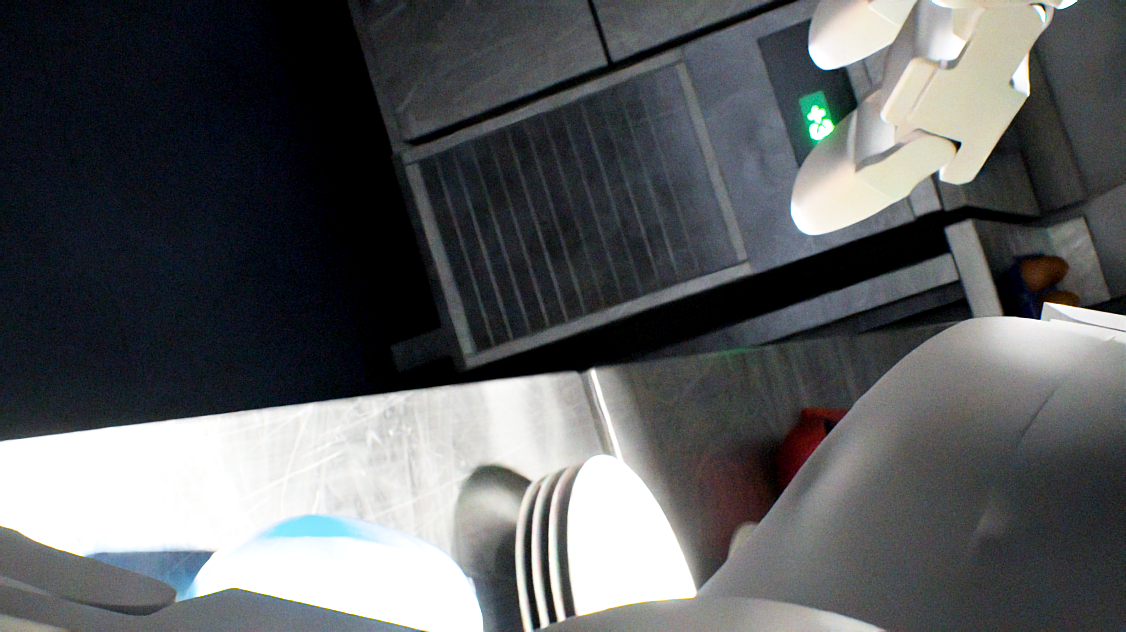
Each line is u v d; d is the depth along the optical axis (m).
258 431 0.867
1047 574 0.142
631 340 3.309
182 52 2.897
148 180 2.705
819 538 0.148
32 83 2.529
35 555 0.174
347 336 3.083
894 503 0.150
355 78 3.402
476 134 2.981
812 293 3.494
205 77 2.935
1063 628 0.138
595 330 2.941
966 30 0.479
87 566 0.173
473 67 2.956
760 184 2.848
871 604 0.139
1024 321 0.193
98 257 2.540
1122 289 3.328
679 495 1.321
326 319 3.039
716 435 1.430
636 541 1.118
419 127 2.986
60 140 2.545
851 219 0.535
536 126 2.953
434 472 1.007
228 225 2.861
